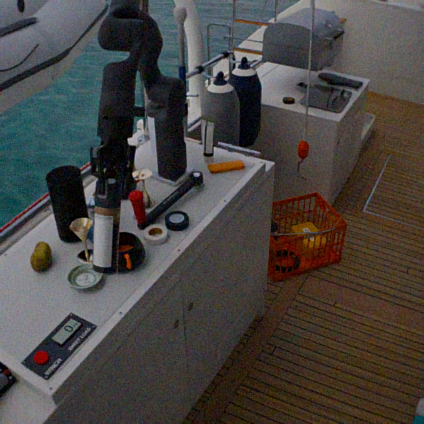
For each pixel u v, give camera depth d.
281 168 2.858
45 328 1.133
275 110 2.670
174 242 1.389
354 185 3.161
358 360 2.059
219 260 1.603
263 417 1.852
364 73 4.409
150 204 1.518
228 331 1.898
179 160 1.598
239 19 3.785
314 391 1.943
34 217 1.517
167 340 1.424
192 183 1.545
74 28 2.651
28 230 1.479
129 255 1.264
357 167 3.342
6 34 2.330
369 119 3.777
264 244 1.980
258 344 2.155
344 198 3.043
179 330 1.480
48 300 1.208
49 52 2.449
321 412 1.858
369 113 4.063
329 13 2.732
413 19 3.870
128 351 1.231
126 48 0.958
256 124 2.537
